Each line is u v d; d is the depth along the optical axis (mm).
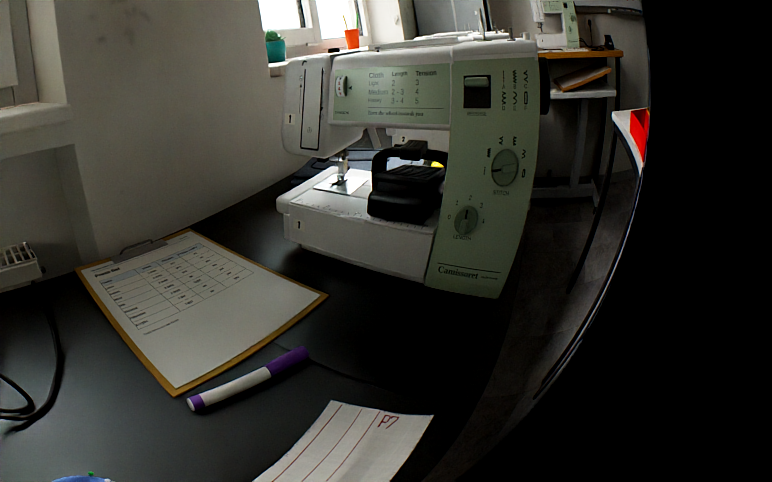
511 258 166
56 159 678
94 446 164
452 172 259
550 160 959
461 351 145
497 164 203
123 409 216
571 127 787
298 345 271
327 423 150
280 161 845
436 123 285
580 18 626
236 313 348
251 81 788
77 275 490
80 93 567
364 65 378
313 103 438
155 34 649
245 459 135
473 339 147
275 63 923
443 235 256
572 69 767
